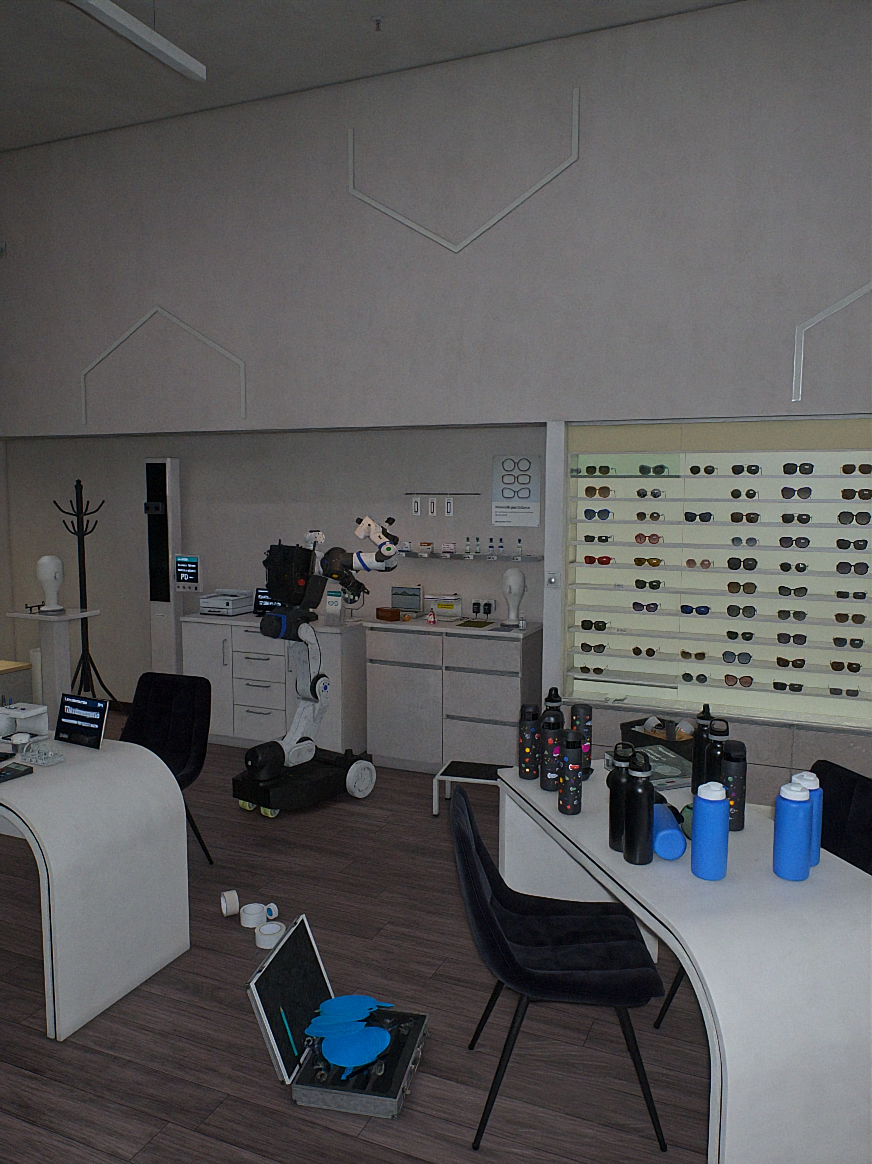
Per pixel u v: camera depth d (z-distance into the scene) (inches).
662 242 173.45
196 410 221.98
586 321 180.89
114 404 232.29
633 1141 89.92
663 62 170.14
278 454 230.66
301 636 182.39
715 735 98.68
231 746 226.56
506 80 182.59
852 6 156.71
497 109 183.94
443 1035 107.22
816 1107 70.92
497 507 207.74
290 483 230.06
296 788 177.98
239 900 142.06
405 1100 95.80
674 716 180.70
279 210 206.90
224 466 237.84
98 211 228.15
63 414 239.68
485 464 208.07
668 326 174.55
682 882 83.12
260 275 210.69
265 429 214.66
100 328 231.67
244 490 236.02
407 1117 93.22
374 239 197.96
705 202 169.59
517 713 192.62
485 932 85.94
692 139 169.42
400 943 128.85
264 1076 99.61
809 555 175.80
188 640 226.19
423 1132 91.05
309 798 179.87
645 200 173.95
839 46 158.11
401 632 204.04
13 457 268.52
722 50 165.80
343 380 204.56
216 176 212.88
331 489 225.35
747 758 175.49
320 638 210.26
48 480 263.74
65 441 259.55
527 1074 100.14
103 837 111.03
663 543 183.86
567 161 178.96
